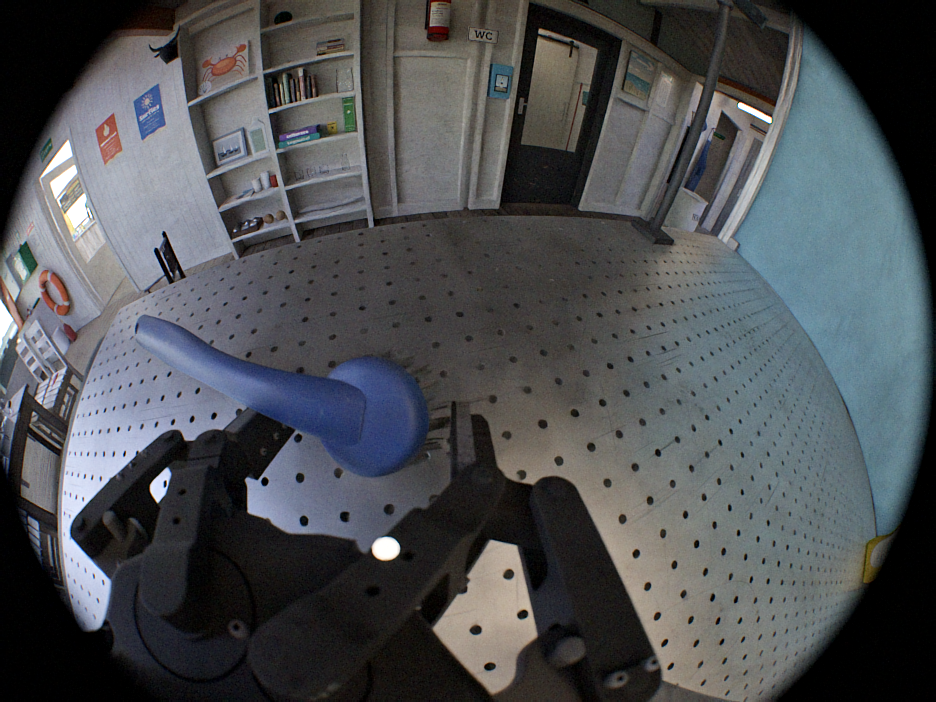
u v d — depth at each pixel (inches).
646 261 11.97
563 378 7.19
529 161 85.46
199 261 67.98
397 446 3.13
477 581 4.10
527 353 7.64
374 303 8.44
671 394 7.04
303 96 42.48
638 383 7.23
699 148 83.43
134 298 57.02
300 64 34.95
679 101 62.45
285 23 22.81
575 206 103.77
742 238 16.47
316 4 23.69
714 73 4.86
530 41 47.52
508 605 3.78
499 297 9.00
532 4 34.56
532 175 90.62
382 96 54.15
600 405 6.73
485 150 76.84
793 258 11.45
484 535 2.50
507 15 38.35
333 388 3.20
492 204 92.61
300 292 8.61
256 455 3.00
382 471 3.14
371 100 54.15
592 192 99.88
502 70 52.61
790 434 5.86
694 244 15.37
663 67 48.52
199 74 23.02
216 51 20.90
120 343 6.27
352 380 3.29
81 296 37.28
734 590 2.92
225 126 41.07
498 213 91.93
